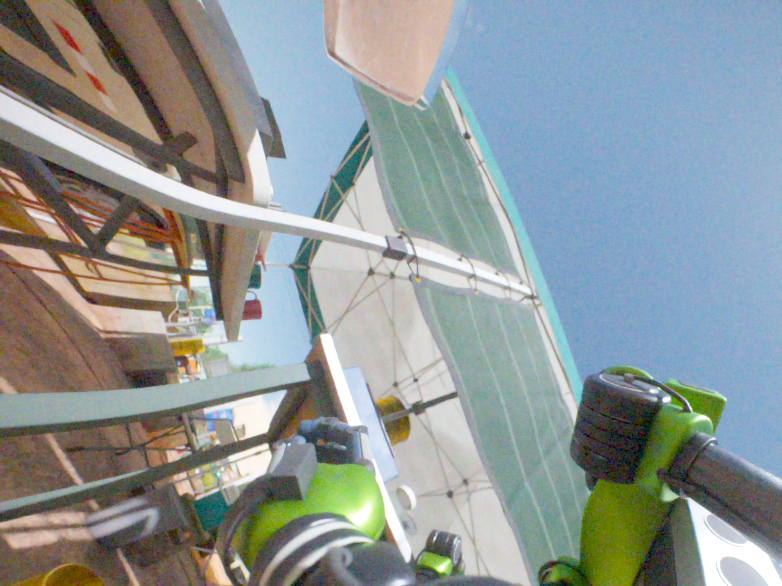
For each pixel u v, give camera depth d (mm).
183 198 260
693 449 236
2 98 205
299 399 606
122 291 2302
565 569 547
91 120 383
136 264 562
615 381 311
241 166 443
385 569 78
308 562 82
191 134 599
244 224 332
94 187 3266
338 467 142
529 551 789
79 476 1063
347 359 3249
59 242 500
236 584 94
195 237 1465
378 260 2928
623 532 474
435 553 550
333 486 127
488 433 786
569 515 1148
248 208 326
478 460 3141
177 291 2695
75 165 221
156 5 411
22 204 1404
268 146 535
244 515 95
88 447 1114
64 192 1144
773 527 162
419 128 973
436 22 347
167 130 758
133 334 2280
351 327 3184
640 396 276
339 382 521
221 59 425
